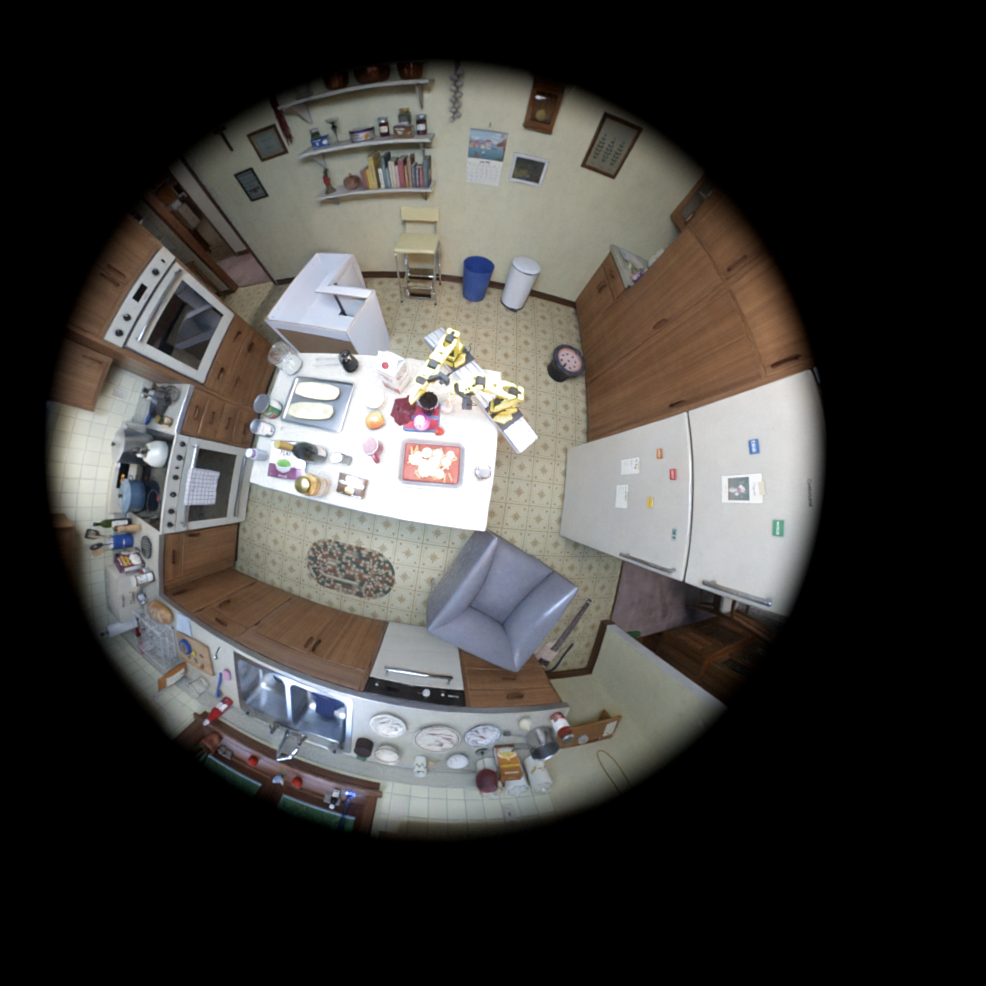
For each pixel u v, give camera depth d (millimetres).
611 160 664
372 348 1748
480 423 988
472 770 645
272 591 1503
